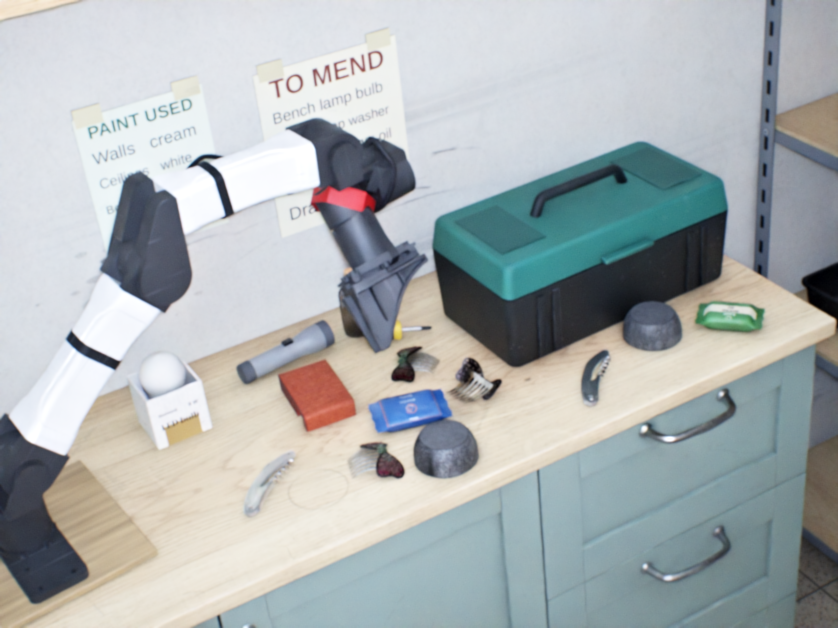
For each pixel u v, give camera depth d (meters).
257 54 1.648
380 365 1.740
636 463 1.690
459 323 1.789
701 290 1.818
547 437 1.572
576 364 1.696
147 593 1.411
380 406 1.635
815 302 2.278
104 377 1.427
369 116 1.767
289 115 1.705
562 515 1.649
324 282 1.854
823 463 2.563
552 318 1.687
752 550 1.911
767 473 1.832
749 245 2.272
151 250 1.373
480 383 1.666
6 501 1.433
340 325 1.836
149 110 1.605
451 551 1.587
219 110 1.656
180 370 1.616
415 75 1.779
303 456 1.588
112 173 1.617
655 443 1.680
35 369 1.686
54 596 1.408
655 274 1.756
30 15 1.486
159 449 1.630
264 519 1.496
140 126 1.608
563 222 1.699
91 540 1.481
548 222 1.704
